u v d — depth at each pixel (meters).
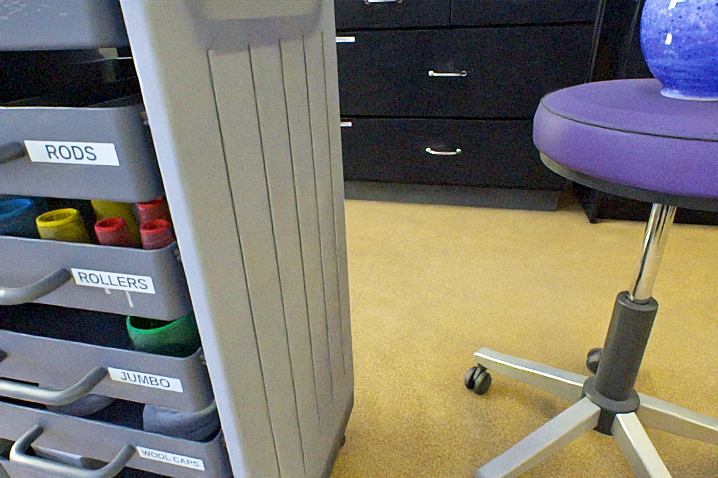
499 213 1.766
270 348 0.440
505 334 1.118
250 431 0.411
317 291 0.566
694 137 0.415
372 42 1.587
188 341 0.426
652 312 0.644
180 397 0.389
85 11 0.256
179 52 0.274
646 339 0.668
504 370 0.886
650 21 0.501
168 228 0.357
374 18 1.551
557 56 1.470
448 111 1.628
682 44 0.476
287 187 0.449
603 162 0.472
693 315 1.158
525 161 1.640
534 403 0.923
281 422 0.483
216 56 0.312
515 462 0.692
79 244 0.336
